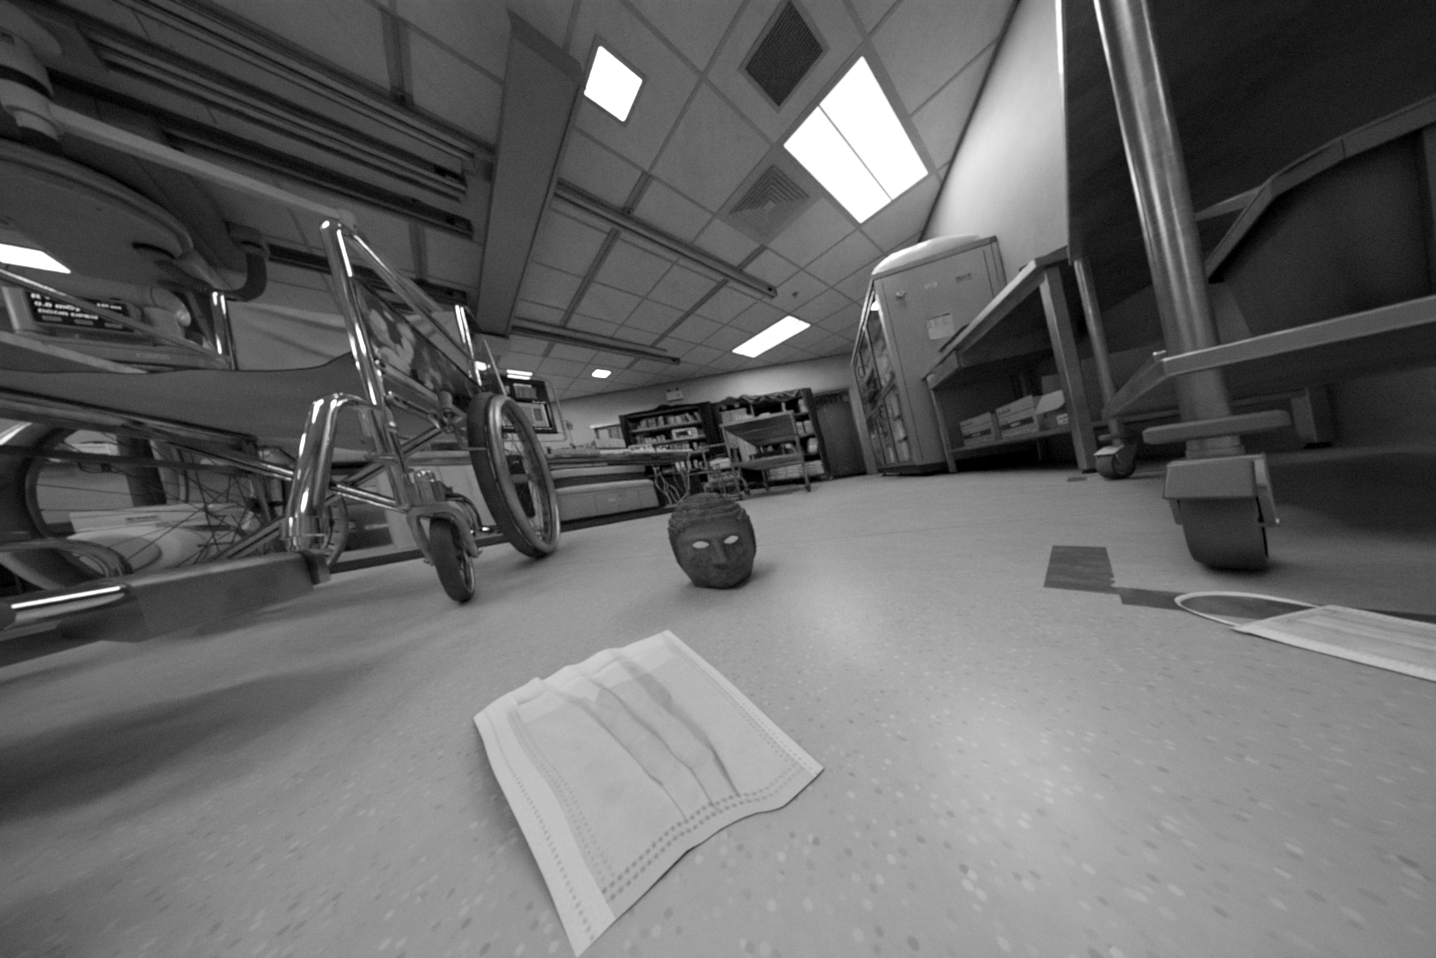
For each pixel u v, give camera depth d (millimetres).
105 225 1624
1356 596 195
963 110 1994
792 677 193
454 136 1721
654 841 110
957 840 99
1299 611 184
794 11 1505
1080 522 457
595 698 189
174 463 605
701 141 1963
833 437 6219
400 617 457
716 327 4236
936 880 91
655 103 1741
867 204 2602
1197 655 164
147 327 599
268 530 612
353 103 1517
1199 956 71
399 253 2450
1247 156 578
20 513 448
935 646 204
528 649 286
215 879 119
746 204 2445
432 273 2687
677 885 98
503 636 326
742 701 176
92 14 1195
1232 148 556
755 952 82
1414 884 78
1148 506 495
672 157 2032
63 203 1504
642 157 2006
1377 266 262
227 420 587
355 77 1479
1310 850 86
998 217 2003
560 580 554
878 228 2881
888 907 86
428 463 2070
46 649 166
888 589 308
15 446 444
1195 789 104
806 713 162
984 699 154
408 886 108
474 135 1764
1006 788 113
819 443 5122
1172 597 222
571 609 384
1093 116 467
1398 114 235
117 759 205
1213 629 183
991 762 123
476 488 2217
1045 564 316
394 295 2809
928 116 2001
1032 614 226
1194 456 271
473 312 3182
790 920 87
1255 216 311
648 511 2880
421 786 149
